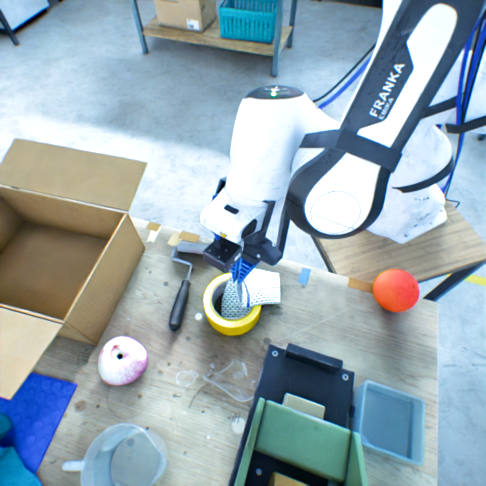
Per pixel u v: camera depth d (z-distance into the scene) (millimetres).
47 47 2964
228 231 408
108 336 599
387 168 295
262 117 363
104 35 3077
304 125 380
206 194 1971
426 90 269
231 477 458
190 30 2721
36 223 733
